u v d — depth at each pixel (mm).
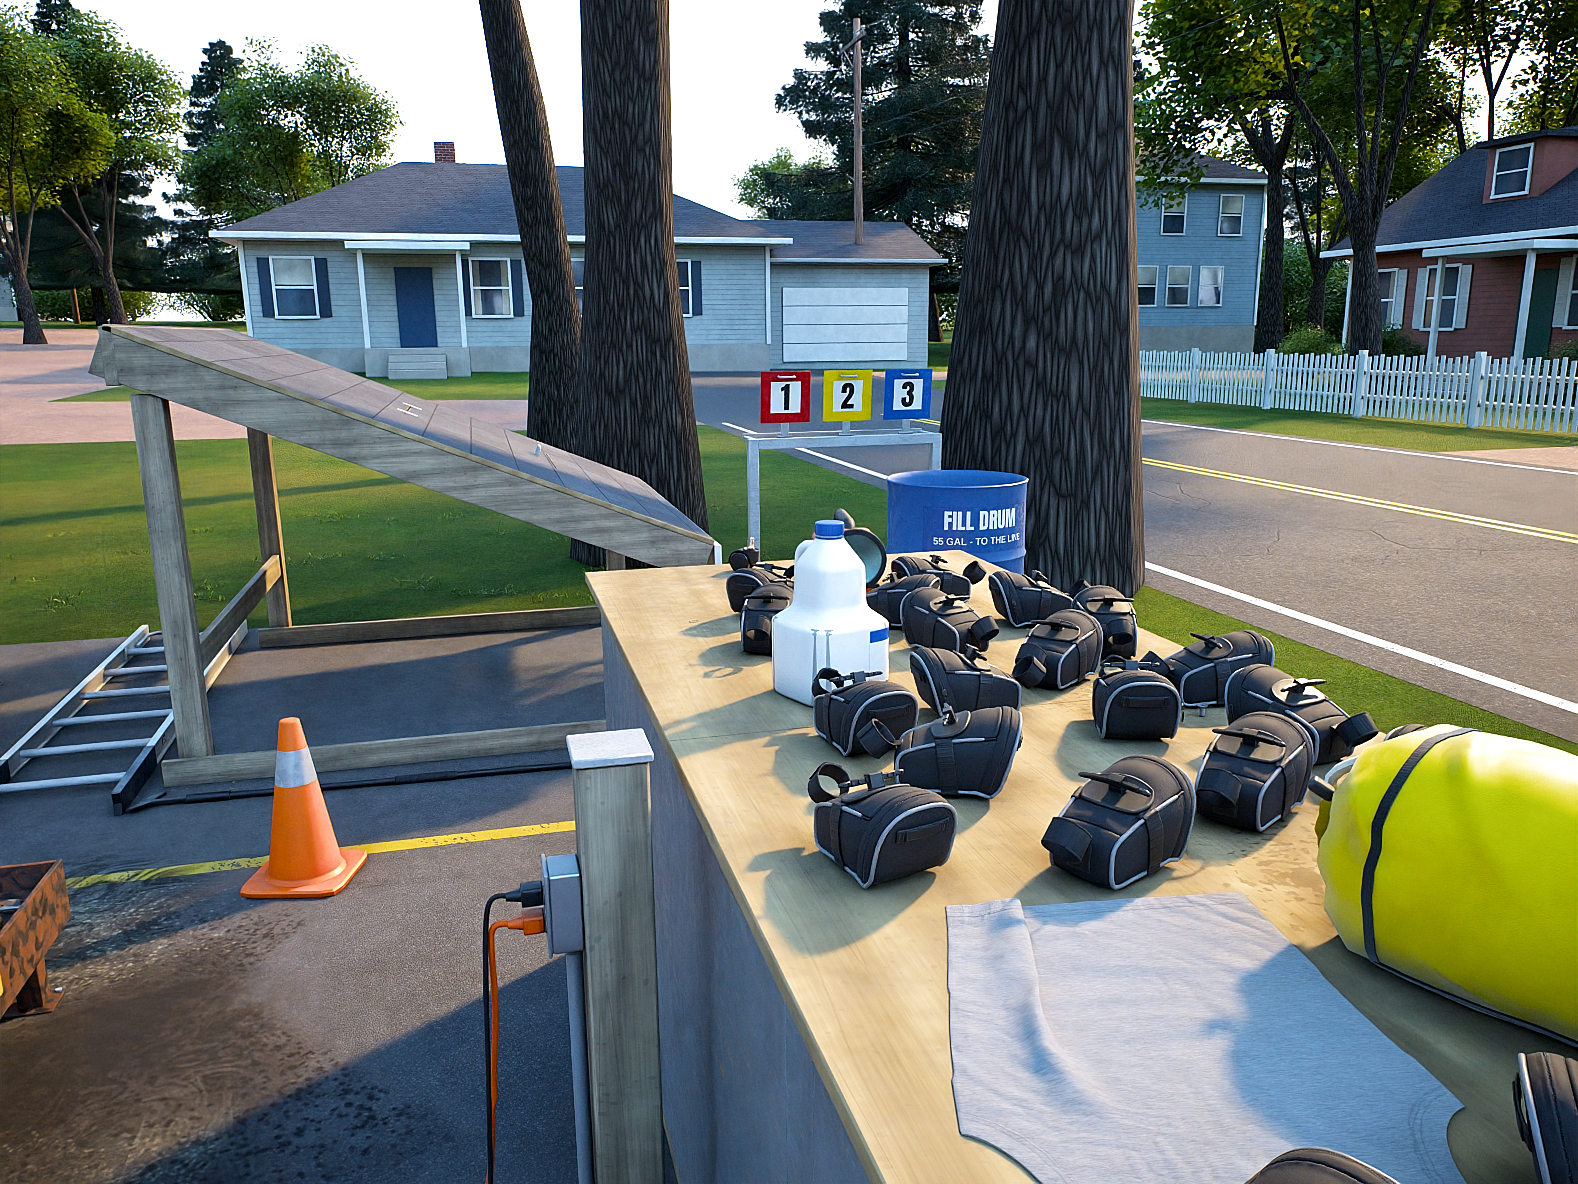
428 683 5076
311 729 4493
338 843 3476
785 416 5934
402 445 3895
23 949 2434
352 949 2873
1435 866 926
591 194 7266
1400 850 949
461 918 3020
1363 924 989
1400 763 985
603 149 7073
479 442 4540
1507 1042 914
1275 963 1024
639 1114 1558
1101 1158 786
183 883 3232
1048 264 6215
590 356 7477
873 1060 897
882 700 1497
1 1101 2314
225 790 3817
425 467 3929
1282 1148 793
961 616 2004
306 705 4788
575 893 1480
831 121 45717
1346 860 988
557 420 13446
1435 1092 850
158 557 3789
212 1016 2596
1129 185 6314
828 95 40596
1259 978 1000
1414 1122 818
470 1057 2437
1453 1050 904
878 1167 783
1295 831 1299
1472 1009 958
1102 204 6162
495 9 12257
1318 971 1011
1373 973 1012
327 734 4435
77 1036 2526
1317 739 1463
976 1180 770
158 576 3801
